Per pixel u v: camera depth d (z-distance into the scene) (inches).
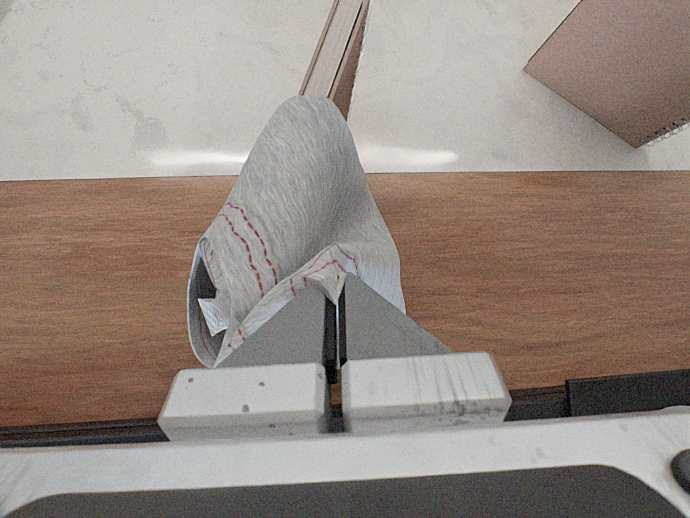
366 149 13.02
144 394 11.44
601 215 13.67
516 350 12.76
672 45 10.36
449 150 13.32
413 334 3.04
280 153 5.14
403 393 2.39
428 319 12.58
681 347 13.38
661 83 11.44
